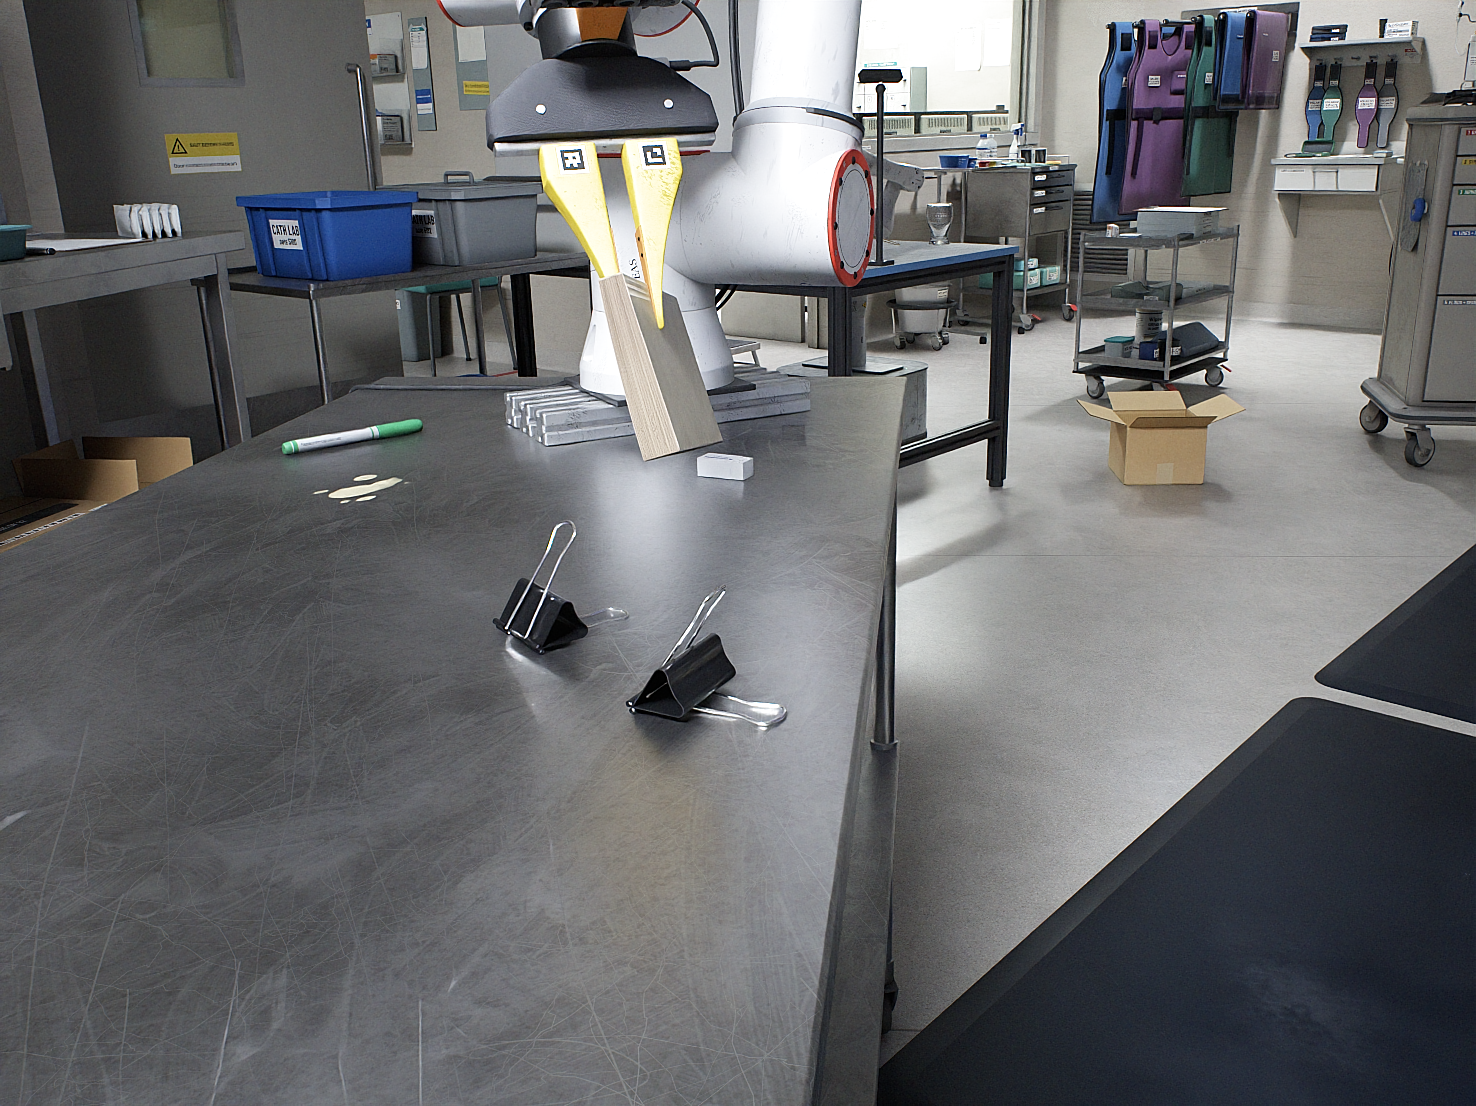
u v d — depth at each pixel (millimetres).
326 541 914
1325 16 6887
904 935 1917
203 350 4264
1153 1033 1679
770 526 919
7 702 663
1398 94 6753
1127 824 2200
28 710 653
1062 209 7424
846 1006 1104
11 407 2987
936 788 2337
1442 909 1922
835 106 1122
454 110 6584
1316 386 5653
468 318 6932
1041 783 2344
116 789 571
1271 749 2419
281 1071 395
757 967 437
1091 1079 1602
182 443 2883
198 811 550
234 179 4236
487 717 631
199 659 712
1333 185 6683
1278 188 6864
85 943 461
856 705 632
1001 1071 1620
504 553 877
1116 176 7406
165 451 2895
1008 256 4015
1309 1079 1592
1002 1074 1615
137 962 449
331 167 4483
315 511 988
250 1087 389
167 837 530
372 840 523
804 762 577
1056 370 6179
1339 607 3133
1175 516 3880
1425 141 4250
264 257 3344
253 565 867
